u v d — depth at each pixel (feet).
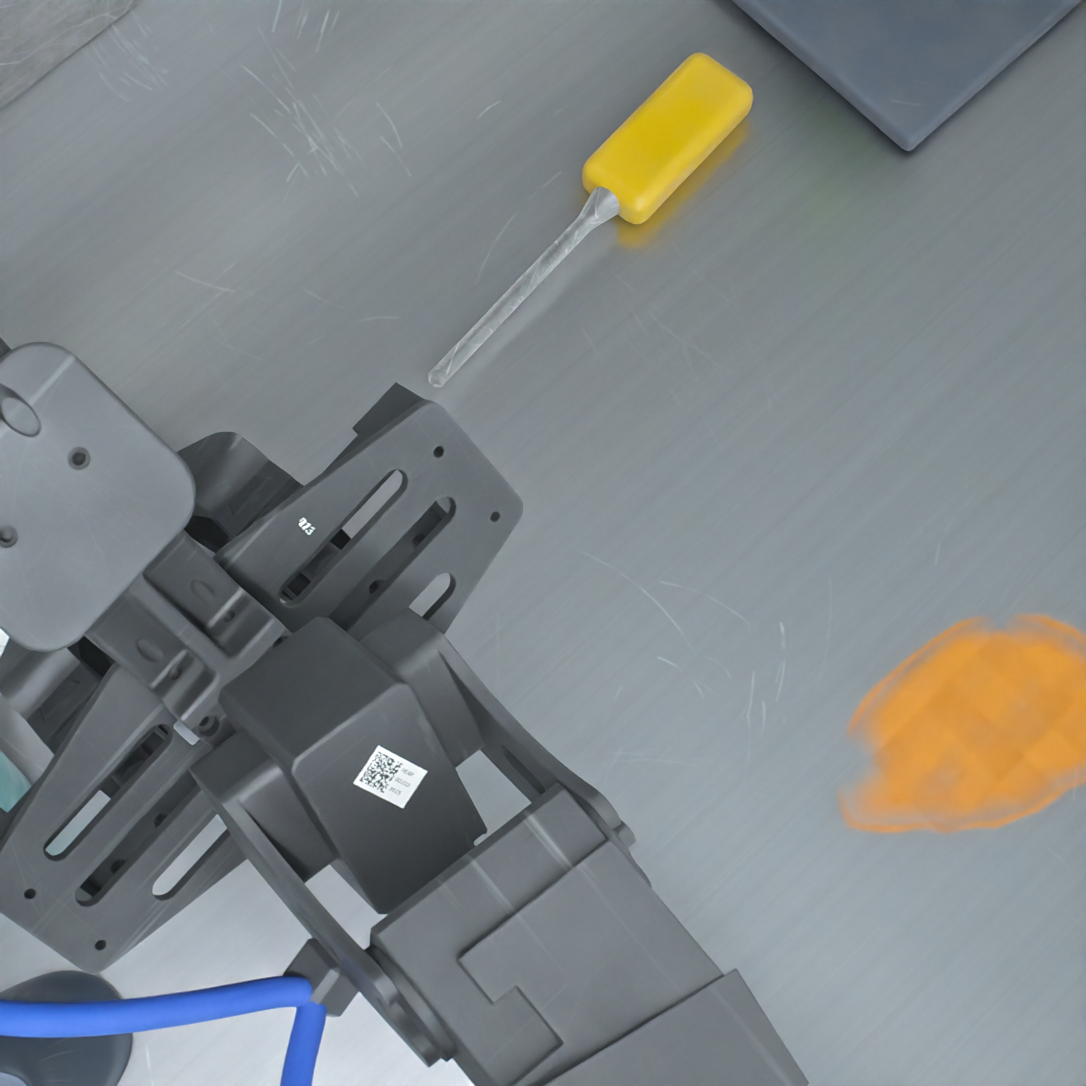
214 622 1.325
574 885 1.150
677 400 2.758
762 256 2.830
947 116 2.884
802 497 2.715
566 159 2.876
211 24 2.945
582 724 2.611
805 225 2.847
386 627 1.303
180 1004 1.177
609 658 2.640
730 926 2.529
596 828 1.173
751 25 2.955
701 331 2.791
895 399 2.763
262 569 1.413
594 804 1.193
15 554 1.187
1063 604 2.671
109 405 1.196
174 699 1.297
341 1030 2.480
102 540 1.201
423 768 1.267
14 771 2.442
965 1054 2.479
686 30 2.950
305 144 2.879
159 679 1.318
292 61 2.925
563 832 1.170
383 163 2.870
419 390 2.758
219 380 2.759
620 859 1.158
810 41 2.902
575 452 2.731
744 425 2.747
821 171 2.876
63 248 2.822
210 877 1.486
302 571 1.520
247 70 2.919
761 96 2.915
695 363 2.776
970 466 2.733
